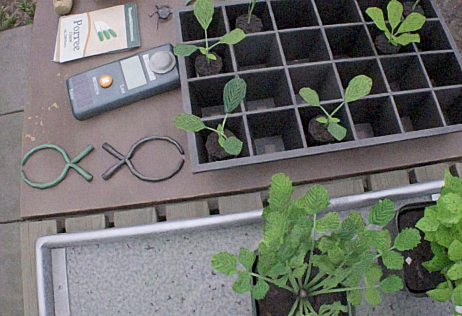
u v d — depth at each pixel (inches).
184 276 16.72
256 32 19.22
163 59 19.12
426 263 12.50
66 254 16.98
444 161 19.27
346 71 18.83
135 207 18.68
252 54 19.79
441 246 12.47
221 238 17.28
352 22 19.89
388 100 17.66
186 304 16.32
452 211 11.04
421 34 20.02
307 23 20.16
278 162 18.78
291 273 11.99
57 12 21.53
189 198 18.43
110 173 18.34
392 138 16.85
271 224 10.66
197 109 18.70
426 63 19.07
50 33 21.44
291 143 18.02
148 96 19.63
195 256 17.01
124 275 16.71
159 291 16.50
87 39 20.80
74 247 17.09
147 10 21.85
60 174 18.58
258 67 20.47
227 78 18.02
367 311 16.14
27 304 16.45
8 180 51.09
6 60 57.80
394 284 10.89
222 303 16.34
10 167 51.73
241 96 15.31
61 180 18.48
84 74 19.36
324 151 16.65
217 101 19.42
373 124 19.12
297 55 20.34
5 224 49.02
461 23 60.30
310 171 18.62
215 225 16.72
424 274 13.62
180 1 22.04
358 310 16.17
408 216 14.22
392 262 11.74
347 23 20.39
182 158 18.85
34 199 18.15
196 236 17.31
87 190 18.32
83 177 18.53
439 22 19.17
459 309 15.90
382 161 18.78
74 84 19.17
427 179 18.47
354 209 17.68
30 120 19.56
